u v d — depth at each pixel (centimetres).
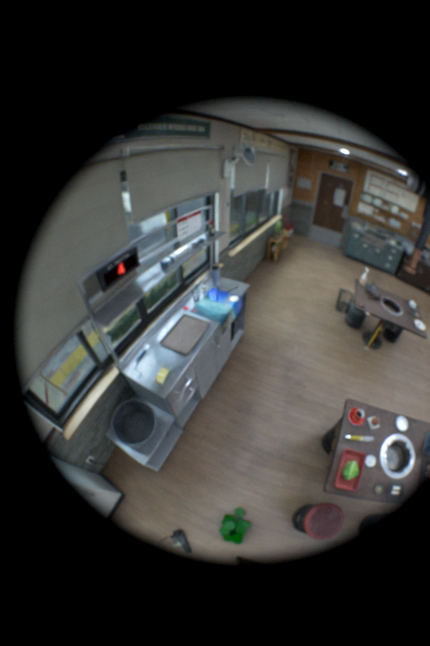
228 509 149.4
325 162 414.6
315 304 360.9
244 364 268.3
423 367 272.3
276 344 293.8
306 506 142.1
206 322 192.5
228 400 232.9
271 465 183.5
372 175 378.6
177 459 180.6
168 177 131.6
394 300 268.9
